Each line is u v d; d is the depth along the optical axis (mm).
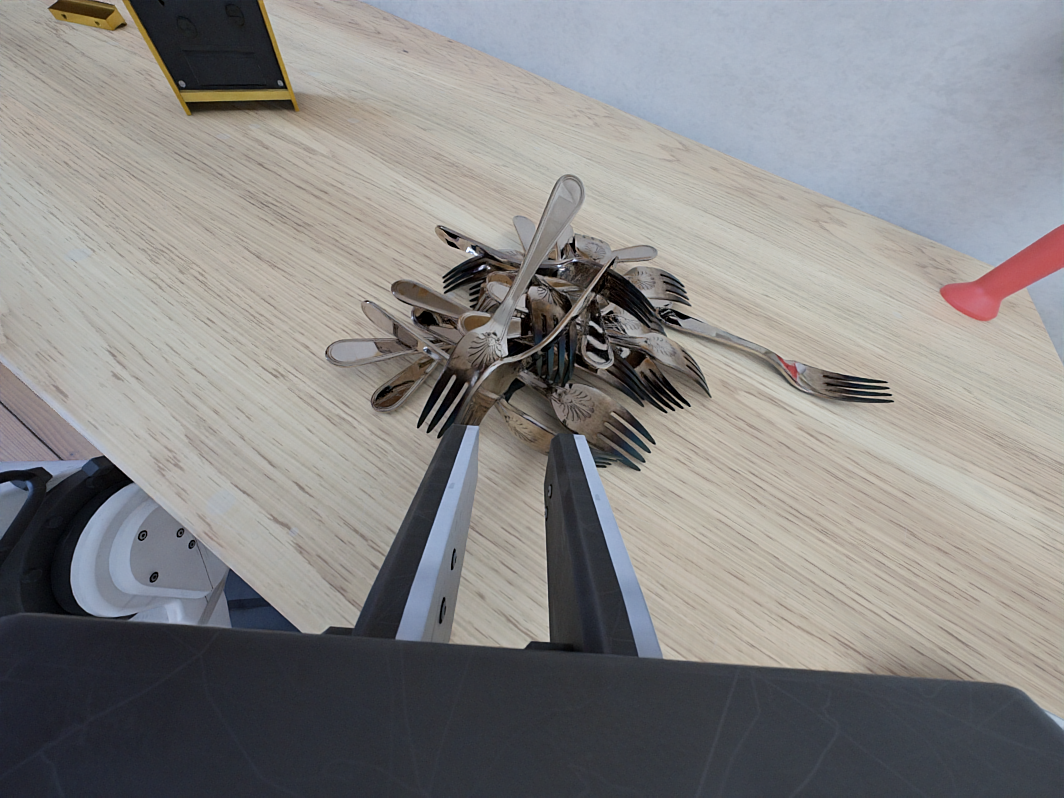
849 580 168
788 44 365
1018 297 351
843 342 268
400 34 494
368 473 161
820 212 388
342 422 172
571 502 64
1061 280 375
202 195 247
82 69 313
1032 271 284
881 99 357
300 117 326
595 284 179
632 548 161
